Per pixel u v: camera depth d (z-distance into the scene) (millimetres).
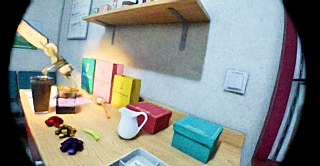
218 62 552
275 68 431
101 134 445
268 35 440
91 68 858
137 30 825
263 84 456
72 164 289
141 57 808
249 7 472
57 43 1731
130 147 406
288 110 388
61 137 378
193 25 613
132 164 327
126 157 330
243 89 489
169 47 691
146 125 519
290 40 354
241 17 492
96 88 824
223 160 401
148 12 584
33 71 1519
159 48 729
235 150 467
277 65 426
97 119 546
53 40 1679
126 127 428
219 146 486
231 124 523
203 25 585
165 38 705
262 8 444
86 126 475
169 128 579
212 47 565
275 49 428
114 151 373
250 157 475
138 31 820
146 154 355
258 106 466
